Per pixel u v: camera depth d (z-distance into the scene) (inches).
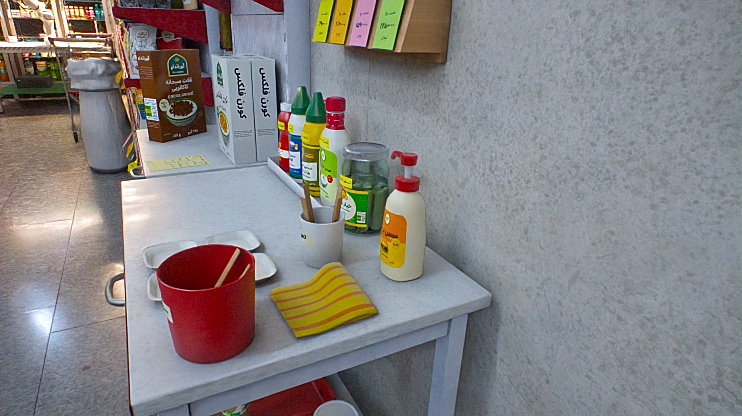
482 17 22.99
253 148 47.50
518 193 22.58
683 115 15.31
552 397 22.58
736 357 14.97
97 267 87.28
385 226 24.55
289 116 40.38
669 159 15.93
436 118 27.72
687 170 15.46
